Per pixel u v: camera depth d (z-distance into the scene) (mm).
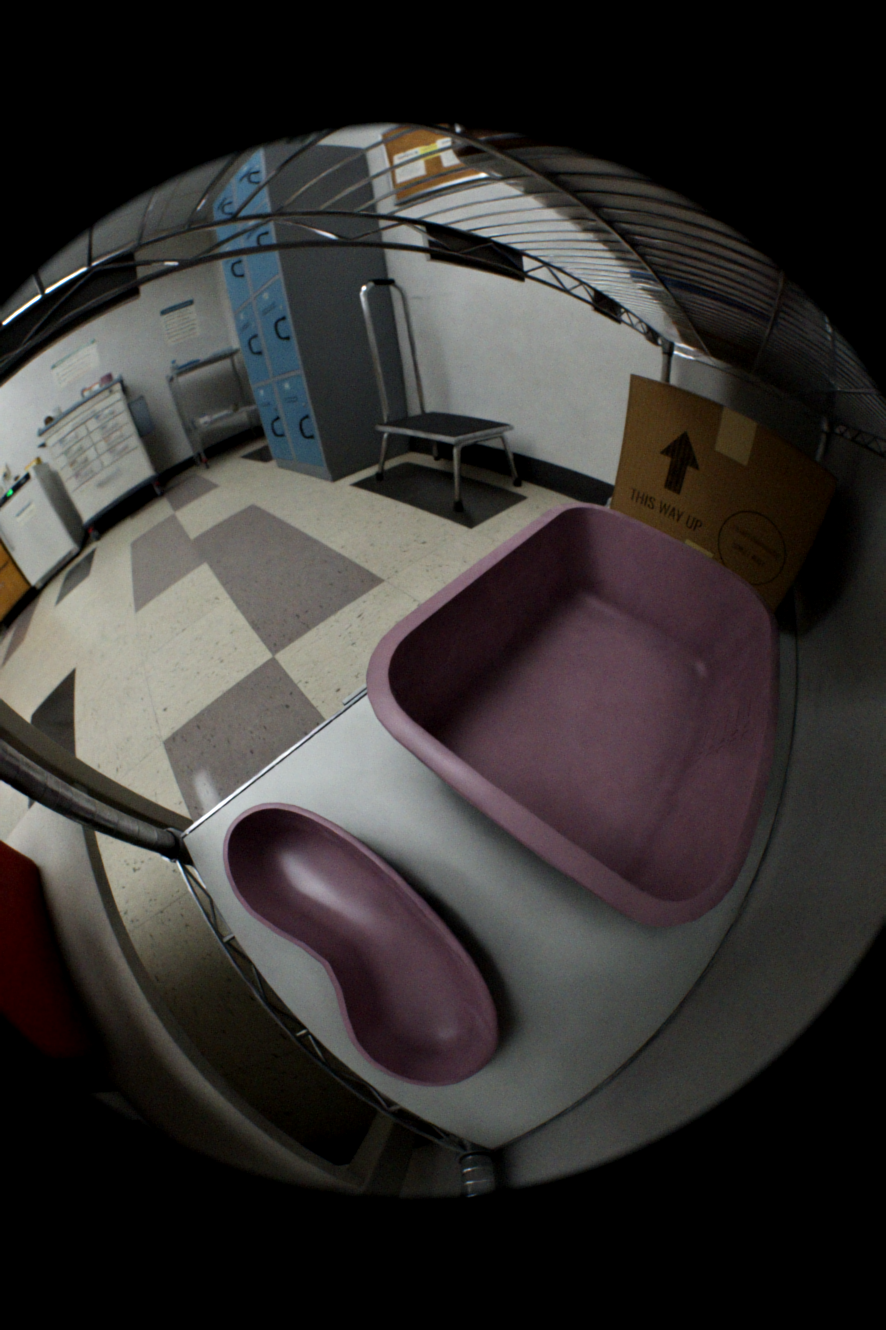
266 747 537
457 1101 85
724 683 233
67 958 96
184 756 536
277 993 159
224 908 206
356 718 315
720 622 255
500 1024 136
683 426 257
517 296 552
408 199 305
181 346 1439
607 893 109
